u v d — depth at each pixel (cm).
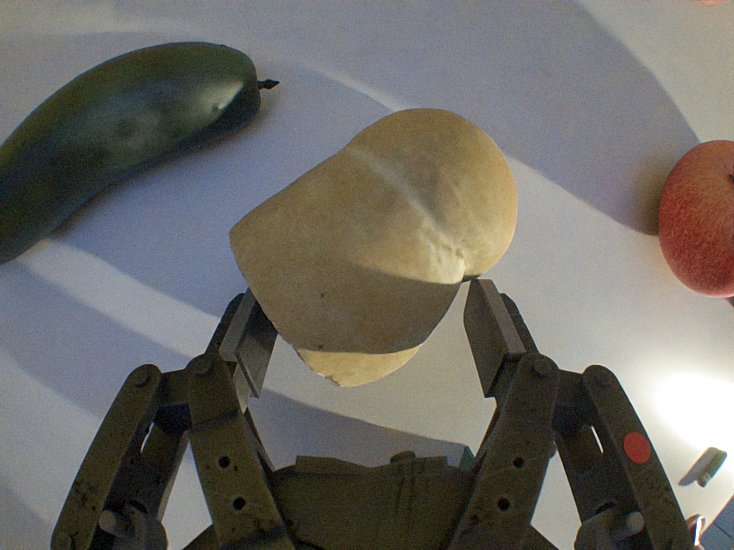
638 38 11.6
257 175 11.6
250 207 11.8
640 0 11.2
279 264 8.5
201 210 11.7
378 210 8.5
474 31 11.3
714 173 7.4
